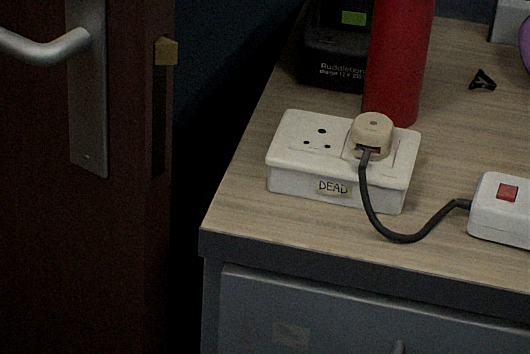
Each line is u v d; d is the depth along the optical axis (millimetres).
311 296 1142
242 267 1157
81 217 1202
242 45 1538
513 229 1116
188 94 1595
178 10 1532
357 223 1145
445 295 1105
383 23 1202
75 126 1137
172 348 1842
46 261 1267
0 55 1163
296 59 1363
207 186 1667
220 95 1585
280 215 1147
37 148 1194
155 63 1067
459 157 1236
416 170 1215
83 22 1070
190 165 1655
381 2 1195
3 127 1209
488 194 1130
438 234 1139
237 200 1161
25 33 1129
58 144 1173
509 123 1289
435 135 1264
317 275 1126
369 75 1244
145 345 1240
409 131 1198
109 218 1178
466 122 1286
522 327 1117
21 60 1051
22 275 1302
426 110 1299
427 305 1132
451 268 1103
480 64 1377
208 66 1566
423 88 1332
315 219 1146
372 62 1233
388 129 1147
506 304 1096
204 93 1589
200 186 1670
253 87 1567
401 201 1149
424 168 1218
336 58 1290
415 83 1238
